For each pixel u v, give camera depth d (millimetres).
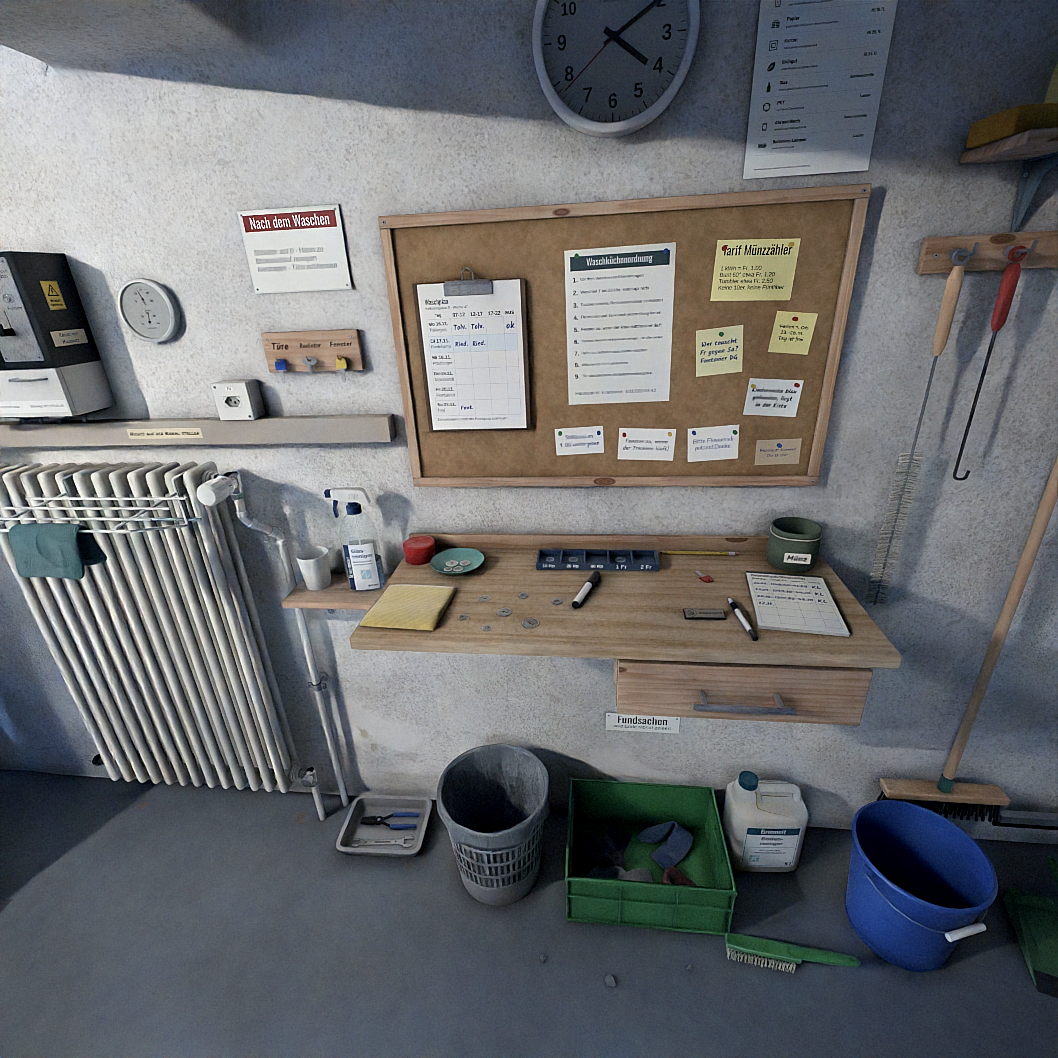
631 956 1342
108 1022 1268
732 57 944
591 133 990
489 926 1419
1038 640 1310
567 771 1660
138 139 1099
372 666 1587
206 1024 1256
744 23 925
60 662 1525
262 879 1560
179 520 1277
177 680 1512
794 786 1459
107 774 1918
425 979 1317
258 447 1345
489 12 958
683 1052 1172
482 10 958
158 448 1376
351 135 1056
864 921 1325
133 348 1278
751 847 1470
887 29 901
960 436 1145
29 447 1421
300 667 1620
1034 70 905
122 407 1342
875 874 1237
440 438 1267
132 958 1389
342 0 972
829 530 1261
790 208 1009
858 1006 1231
